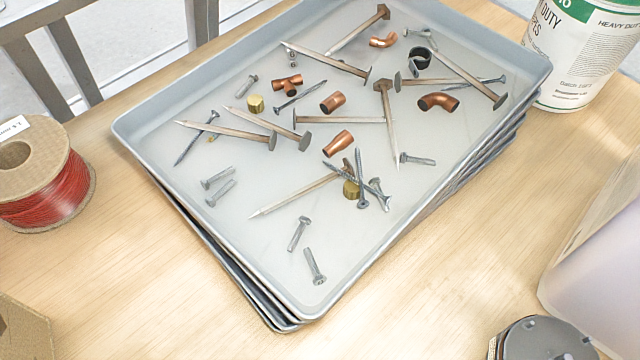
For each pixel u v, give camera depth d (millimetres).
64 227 489
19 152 478
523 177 530
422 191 400
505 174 532
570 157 547
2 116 877
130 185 519
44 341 406
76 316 437
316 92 464
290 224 381
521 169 537
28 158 453
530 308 446
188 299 447
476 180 527
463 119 446
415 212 358
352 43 505
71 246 477
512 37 665
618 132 569
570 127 573
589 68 516
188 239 482
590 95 562
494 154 509
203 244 479
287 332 416
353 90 466
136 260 469
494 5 706
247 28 670
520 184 525
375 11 536
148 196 511
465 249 480
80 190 493
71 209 490
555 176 532
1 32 457
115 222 493
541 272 466
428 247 480
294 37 509
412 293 453
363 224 382
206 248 477
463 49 502
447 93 465
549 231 492
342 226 380
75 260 468
